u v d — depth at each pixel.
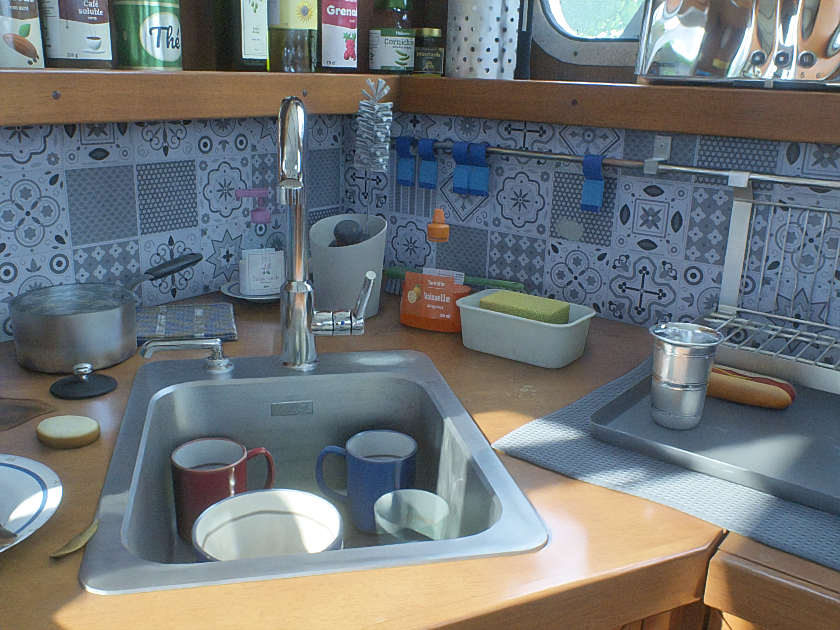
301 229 0.952
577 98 1.164
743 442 0.832
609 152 1.194
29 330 0.946
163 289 1.251
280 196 0.747
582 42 1.418
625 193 1.192
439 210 1.133
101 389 0.910
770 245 1.085
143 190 1.187
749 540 0.666
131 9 1.019
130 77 0.960
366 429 1.008
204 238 1.293
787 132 1.007
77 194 1.108
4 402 0.882
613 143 1.187
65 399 0.895
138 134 1.162
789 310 1.088
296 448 0.994
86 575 0.587
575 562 0.629
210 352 1.054
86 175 1.112
